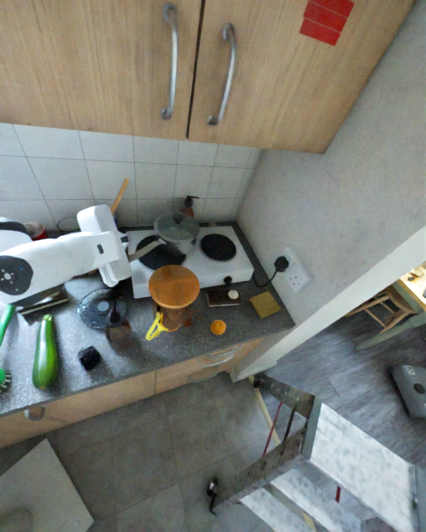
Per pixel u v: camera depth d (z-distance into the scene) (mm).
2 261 341
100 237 461
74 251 428
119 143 695
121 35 318
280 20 364
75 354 609
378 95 493
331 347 1873
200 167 855
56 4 279
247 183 996
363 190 549
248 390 1506
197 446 1256
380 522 760
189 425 1308
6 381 539
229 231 979
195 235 782
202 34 346
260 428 1383
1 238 398
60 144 644
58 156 666
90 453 1138
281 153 794
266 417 1426
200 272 796
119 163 742
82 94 353
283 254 804
